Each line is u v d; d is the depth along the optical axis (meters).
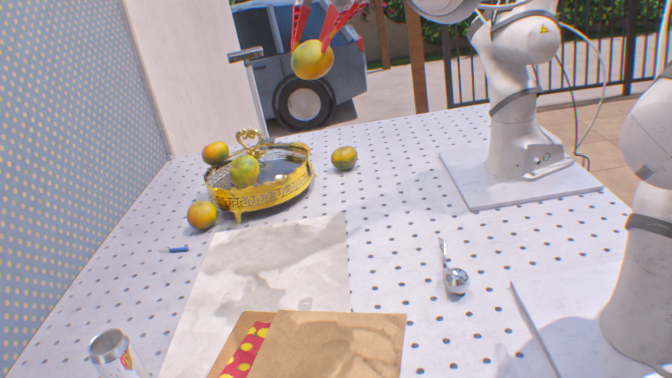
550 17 0.865
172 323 0.829
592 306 0.663
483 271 0.813
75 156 1.103
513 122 1.015
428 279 0.824
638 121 0.403
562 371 0.572
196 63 2.344
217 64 2.736
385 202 1.104
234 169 1.066
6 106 0.869
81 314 0.897
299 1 0.832
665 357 0.534
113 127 1.315
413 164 1.270
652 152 0.392
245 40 5.041
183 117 2.058
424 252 0.895
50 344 0.822
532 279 0.746
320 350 0.706
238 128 3.024
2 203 0.827
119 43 1.411
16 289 0.829
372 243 0.956
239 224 1.133
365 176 1.254
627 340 0.565
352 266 0.896
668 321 0.509
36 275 0.895
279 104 5.262
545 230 0.884
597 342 0.601
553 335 0.631
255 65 5.096
